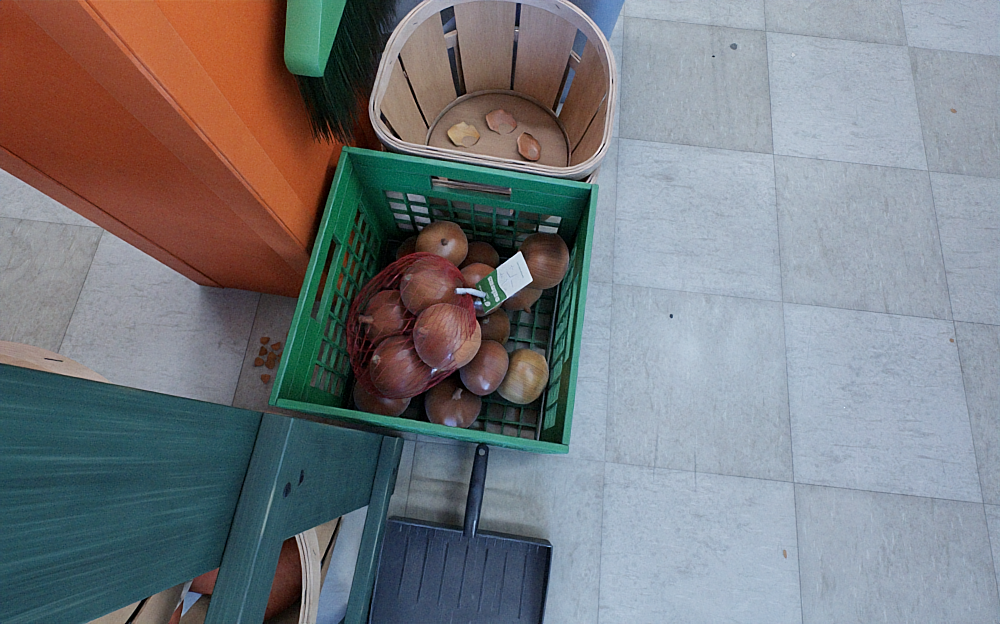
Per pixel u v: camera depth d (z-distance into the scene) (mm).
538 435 808
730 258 908
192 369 823
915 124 1005
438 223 751
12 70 352
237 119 436
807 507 787
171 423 214
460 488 781
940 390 848
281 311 856
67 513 167
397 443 638
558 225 742
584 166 629
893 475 805
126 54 313
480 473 733
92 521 178
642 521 775
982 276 912
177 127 386
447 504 774
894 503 793
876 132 997
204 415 237
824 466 806
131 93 352
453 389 742
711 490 791
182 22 358
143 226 626
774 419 826
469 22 763
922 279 907
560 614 734
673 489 789
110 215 602
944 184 966
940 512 791
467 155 628
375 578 706
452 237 742
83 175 505
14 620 153
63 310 845
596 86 734
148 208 565
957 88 1034
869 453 814
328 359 834
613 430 813
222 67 410
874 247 923
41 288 855
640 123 987
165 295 858
